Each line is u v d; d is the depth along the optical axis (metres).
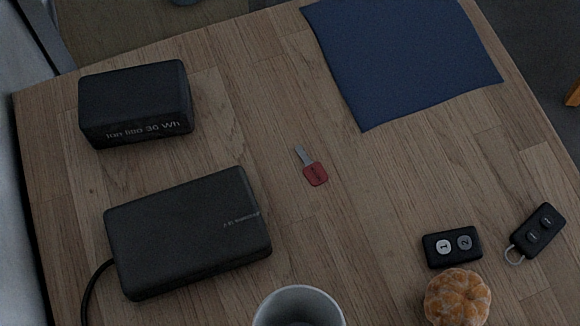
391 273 0.636
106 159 0.695
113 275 0.637
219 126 0.711
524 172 0.682
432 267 0.629
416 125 0.709
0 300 0.518
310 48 0.756
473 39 0.759
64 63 1.098
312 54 0.752
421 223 0.658
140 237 0.613
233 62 0.748
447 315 0.565
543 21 1.889
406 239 0.651
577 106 1.754
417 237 0.652
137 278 0.595
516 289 0.625
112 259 0.627
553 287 0.625
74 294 0.628
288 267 0.640
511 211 0.662
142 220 0.621
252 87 0.733
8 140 0.702
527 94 0.726
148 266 0.600
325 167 0.688
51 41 1.033
